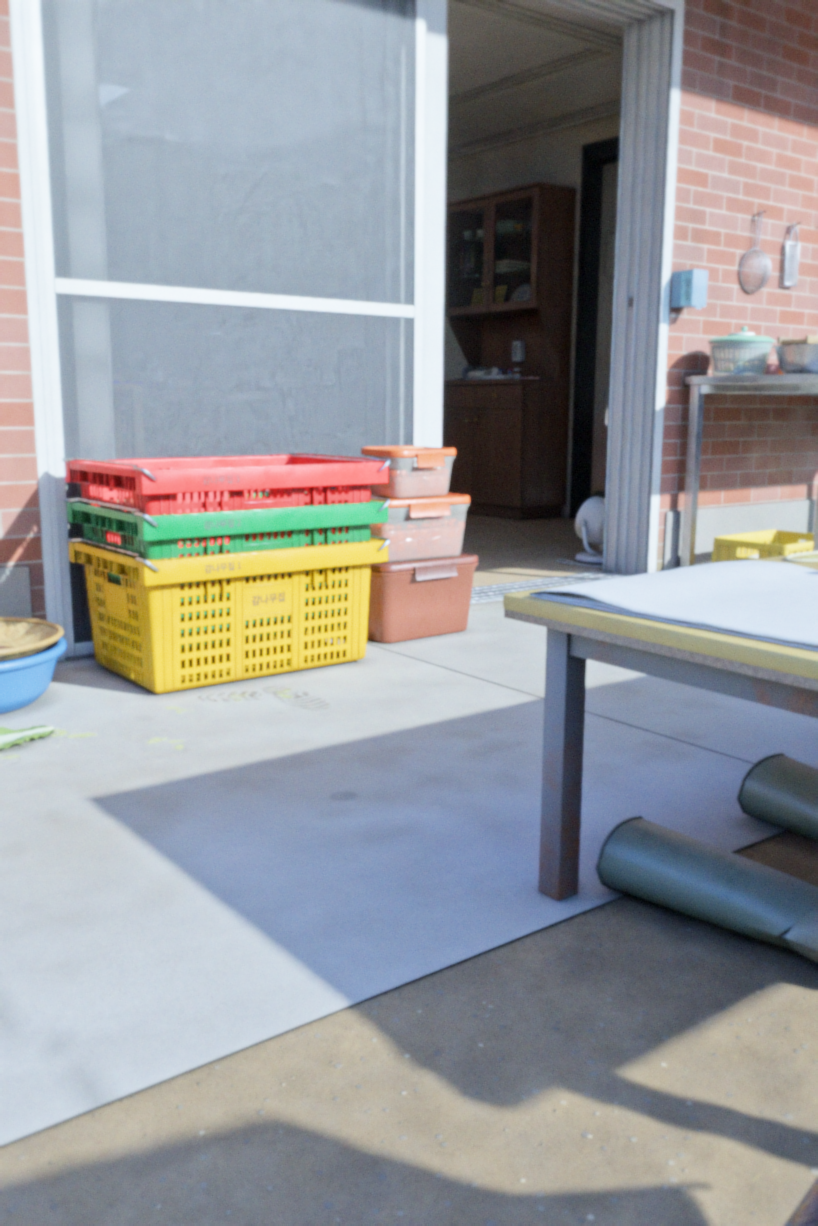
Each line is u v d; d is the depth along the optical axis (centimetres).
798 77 426.8
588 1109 102.9
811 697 111.3
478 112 603.6
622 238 411.5
